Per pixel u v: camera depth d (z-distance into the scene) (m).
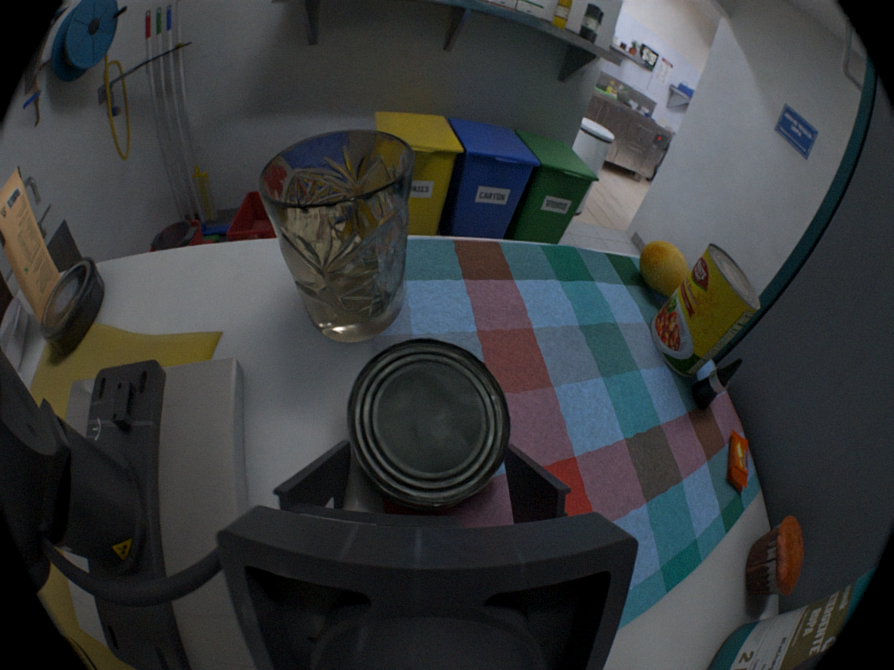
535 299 0.258
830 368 0.117
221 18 0.701
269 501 0.133
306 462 0.152
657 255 0.282
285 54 0.984
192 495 0.105
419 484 0.129
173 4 0.483
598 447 0.188
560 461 0.179
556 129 1.566
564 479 0.171
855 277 0.082
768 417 0.195
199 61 0.808
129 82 0.543
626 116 2.704
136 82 0.595
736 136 1.165
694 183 1.625
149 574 0.062
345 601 0.053
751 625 0.072
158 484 0.099
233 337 0.185
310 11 0.782
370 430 0.140
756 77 0.822
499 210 1.437
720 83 1.138
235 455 0.129
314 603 0.055
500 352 0.221
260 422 0.158
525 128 1.546
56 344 0.098
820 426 0.120
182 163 1.160
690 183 1.662
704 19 1.947
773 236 1.050
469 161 1.206
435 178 1.246
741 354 0.242
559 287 0.276
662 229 2.006
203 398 0.137
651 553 0.142
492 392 0.165
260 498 0.132
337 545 0.053
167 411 0.124
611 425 0.199
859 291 0.077
